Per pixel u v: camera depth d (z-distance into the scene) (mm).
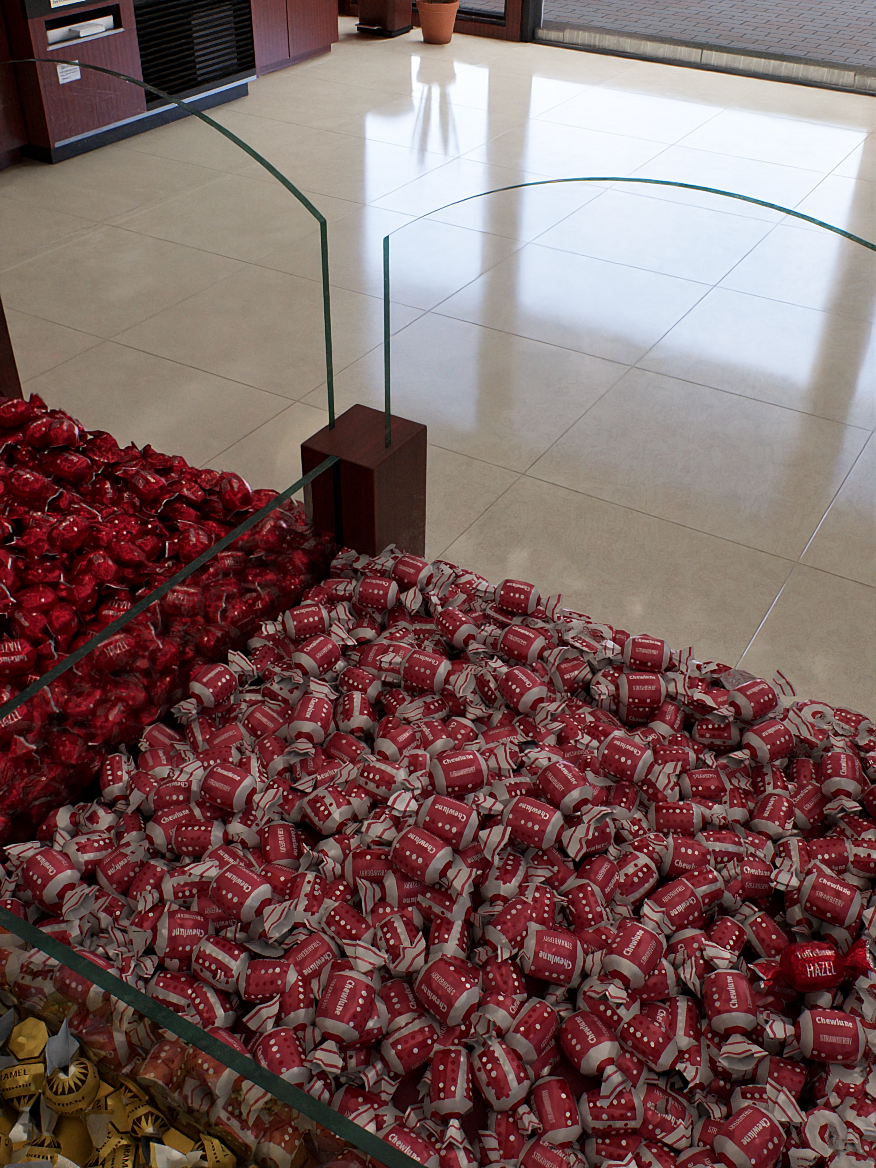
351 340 3055
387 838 582
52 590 784
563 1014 559
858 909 599
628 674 735
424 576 819
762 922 612
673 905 596
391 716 706
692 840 631
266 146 4367
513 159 4306
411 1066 531
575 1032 539
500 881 580
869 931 596
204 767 672
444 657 768
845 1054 535
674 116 4808
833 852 654
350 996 524
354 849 611
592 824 585
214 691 719
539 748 638
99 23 4094
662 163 4305
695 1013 564
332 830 625
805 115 4862
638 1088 541
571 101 4957
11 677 739
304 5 5217
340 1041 520
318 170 4157
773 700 724
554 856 598
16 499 869
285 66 5314
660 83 5228
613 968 545
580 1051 532
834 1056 537
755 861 636
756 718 724
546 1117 521
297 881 595
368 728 706
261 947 577
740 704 721
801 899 609
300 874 597
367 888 579
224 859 616
